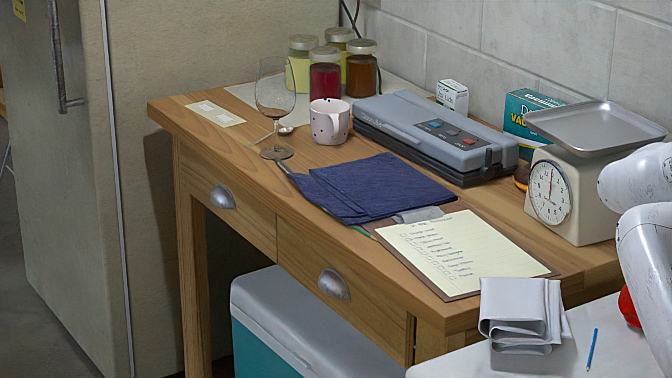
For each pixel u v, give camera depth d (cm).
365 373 242.7
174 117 265.1
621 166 157.1
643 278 133.6
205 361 296.2
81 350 334.7
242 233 249.9
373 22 297.8
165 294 306.3
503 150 232.9
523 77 252.5
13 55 319.2
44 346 336.6
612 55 228.7
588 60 234.1
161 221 297.3
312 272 226.1
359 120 255.1
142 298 302.8
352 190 225.6
